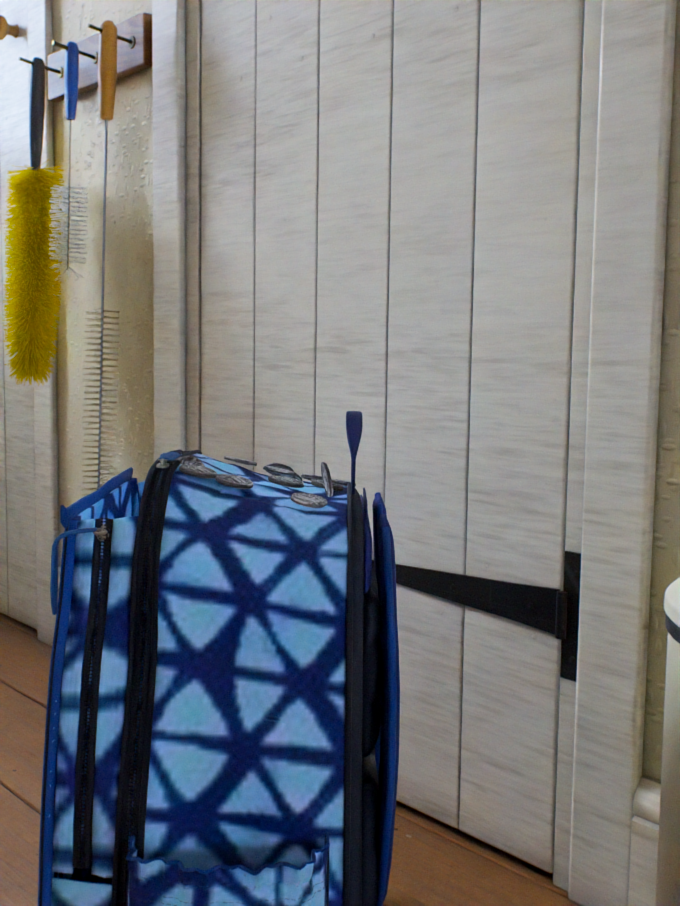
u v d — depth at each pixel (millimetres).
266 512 675
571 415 919
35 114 1534
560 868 957
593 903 914
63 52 1555
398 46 1057
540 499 953
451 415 1030
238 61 1262
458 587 1032
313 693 632
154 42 1372
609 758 893
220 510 674
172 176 1357
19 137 1729
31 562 1786
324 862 592
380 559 676
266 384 1256
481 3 973
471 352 1009
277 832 616
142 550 645
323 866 590
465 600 1026
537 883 973
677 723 593
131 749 617
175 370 1378
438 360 1039
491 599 1000
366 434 1126
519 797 992
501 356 978
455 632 1043
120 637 636
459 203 1007
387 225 1084
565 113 909
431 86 1026
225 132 1290
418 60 1037
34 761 1239
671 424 846
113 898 595
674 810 596
